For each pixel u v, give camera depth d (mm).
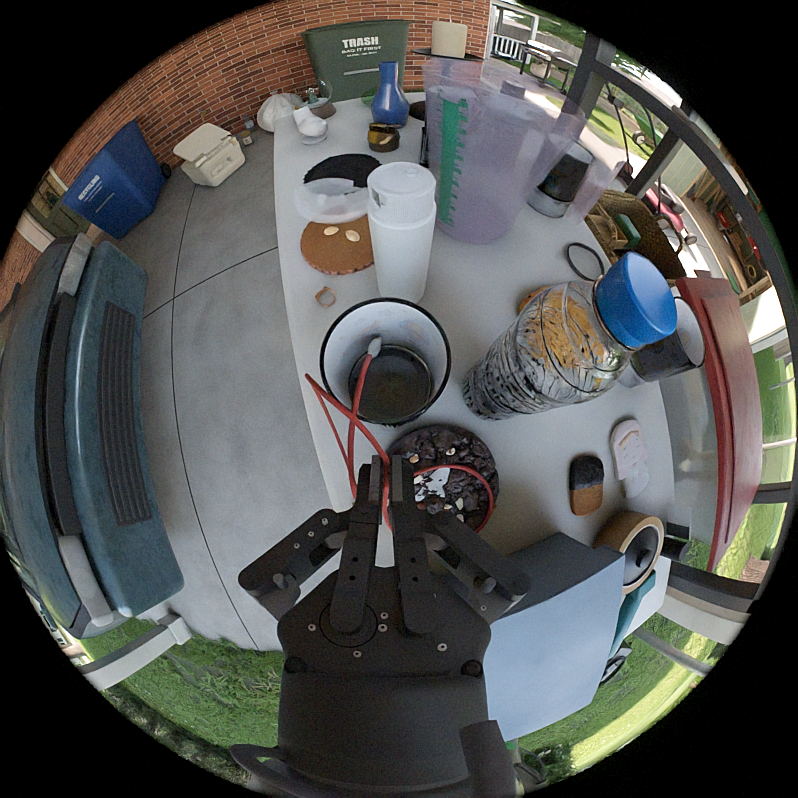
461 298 298
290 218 321
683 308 177
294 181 334
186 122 929
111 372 633
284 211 324
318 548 132
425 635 79
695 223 1244
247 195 1213
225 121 1182
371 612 89
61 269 332
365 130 353
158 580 566
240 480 999
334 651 73
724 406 172
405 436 273
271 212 1179
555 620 147
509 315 294
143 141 720
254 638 887
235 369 1061
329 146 347
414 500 145
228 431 1027
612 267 75
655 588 232
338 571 99
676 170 891
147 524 643
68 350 439
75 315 459
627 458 259
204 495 991
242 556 954
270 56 625
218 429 1029
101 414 558
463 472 252
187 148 886
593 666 131
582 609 147
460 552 114
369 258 300
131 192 918
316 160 341
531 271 302
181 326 1101
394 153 338
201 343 1084
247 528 972
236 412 1037
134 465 674
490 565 106
